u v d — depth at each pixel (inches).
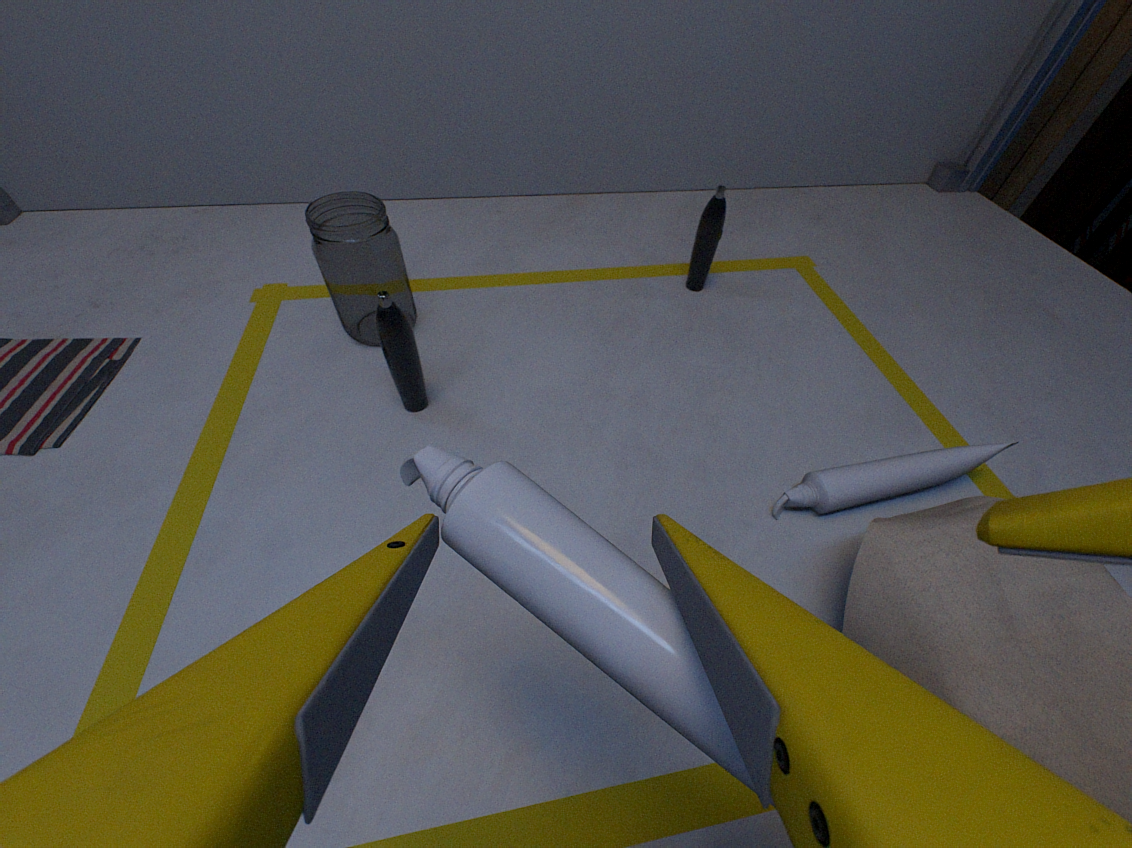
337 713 3.24
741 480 16.86
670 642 5.11
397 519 15.24
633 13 24.00
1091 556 2.51
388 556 4.88
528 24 23.61
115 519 14.77
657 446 17.65
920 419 19.19
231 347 19.90
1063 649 10.11
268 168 26.35
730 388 19.79
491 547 5.80
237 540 14.53
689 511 15.95
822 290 24.73
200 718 2.70
